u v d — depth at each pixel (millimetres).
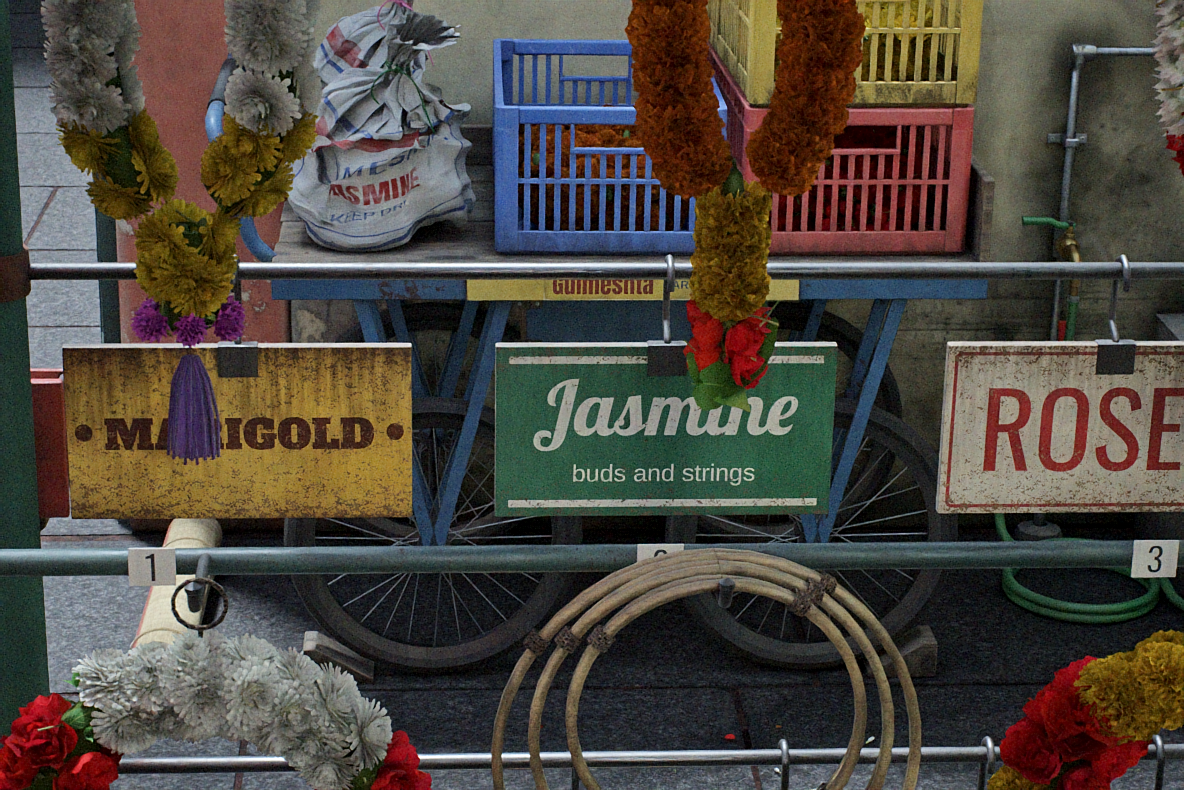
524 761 2152
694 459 2073
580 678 1691
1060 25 4336
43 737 1677
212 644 1683
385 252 3783
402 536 4453
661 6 1553
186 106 4284
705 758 2163
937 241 3808
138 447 2038
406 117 3738
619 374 2043
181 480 2050
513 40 4178
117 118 1550
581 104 4219
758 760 2166
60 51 1534
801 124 1574
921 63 3717
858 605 1736
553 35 4284
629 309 3927
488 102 4316
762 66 3692
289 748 1691
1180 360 2071
